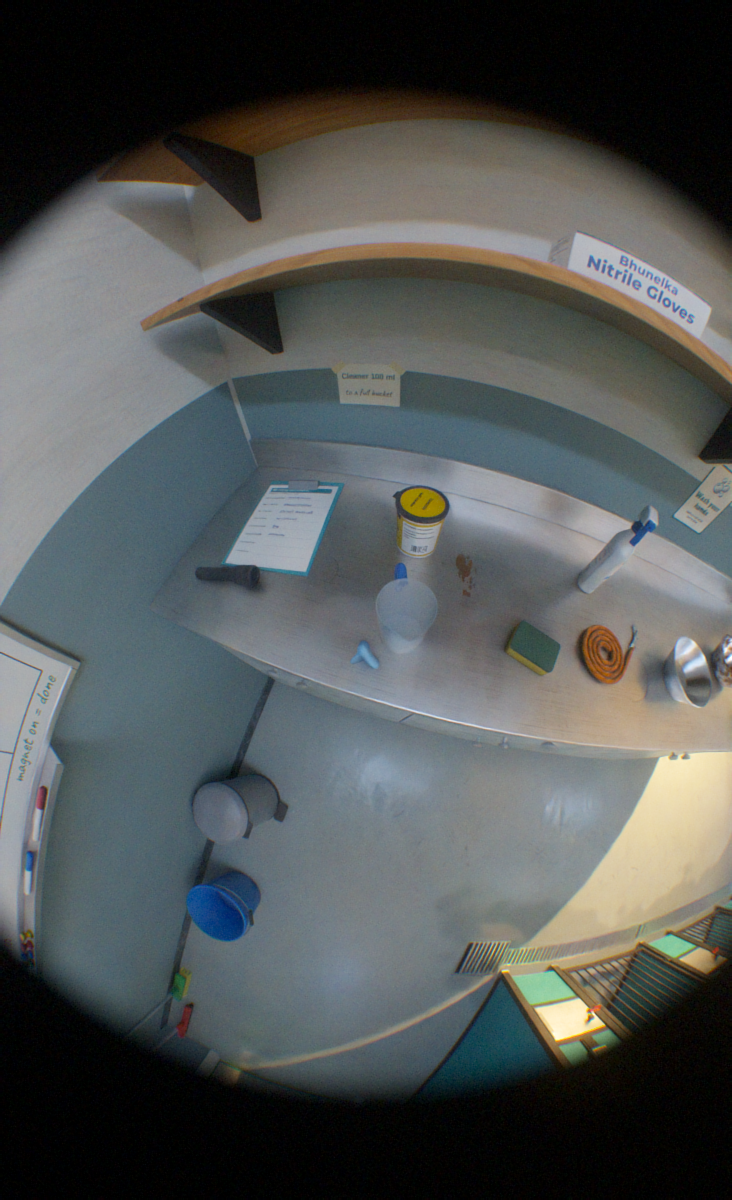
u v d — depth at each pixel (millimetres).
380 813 966
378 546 567
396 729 1170
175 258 174
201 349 381
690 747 285
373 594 507
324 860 841
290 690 1269
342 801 996
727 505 289
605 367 269
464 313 297
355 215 162
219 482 631
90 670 356
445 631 466
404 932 623
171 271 191
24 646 204
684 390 201
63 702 277
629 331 170
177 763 641
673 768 838
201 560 564
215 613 491
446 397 460
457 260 131
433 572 531
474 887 735
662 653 409
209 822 632
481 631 463
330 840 895
